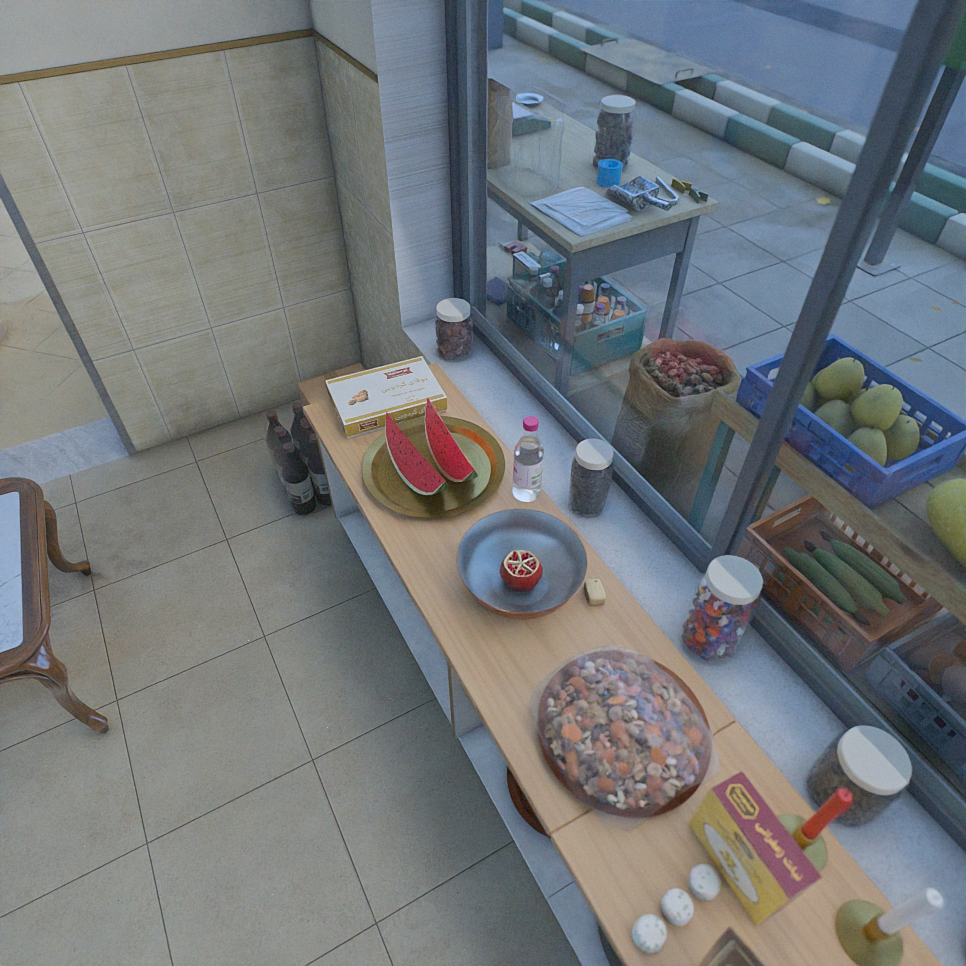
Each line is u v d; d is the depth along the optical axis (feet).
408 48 5.470
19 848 5.346
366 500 5.368
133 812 5.519
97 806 5.552
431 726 5.978
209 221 7.029
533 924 4.976
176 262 7.129
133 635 6.610
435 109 5.880
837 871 3.594
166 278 7.182
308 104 6.780
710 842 3.592
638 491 5.431
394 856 5.286
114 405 7.792
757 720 4.283
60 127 5.953
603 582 4.831
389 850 5.315
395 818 5.471
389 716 6.042
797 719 4.285
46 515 6.310
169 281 7.216
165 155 6.468
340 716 6.046
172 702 6.147
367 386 6.052
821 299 3.340
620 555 5.152
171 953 4.875
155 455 8.271
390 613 6.752
